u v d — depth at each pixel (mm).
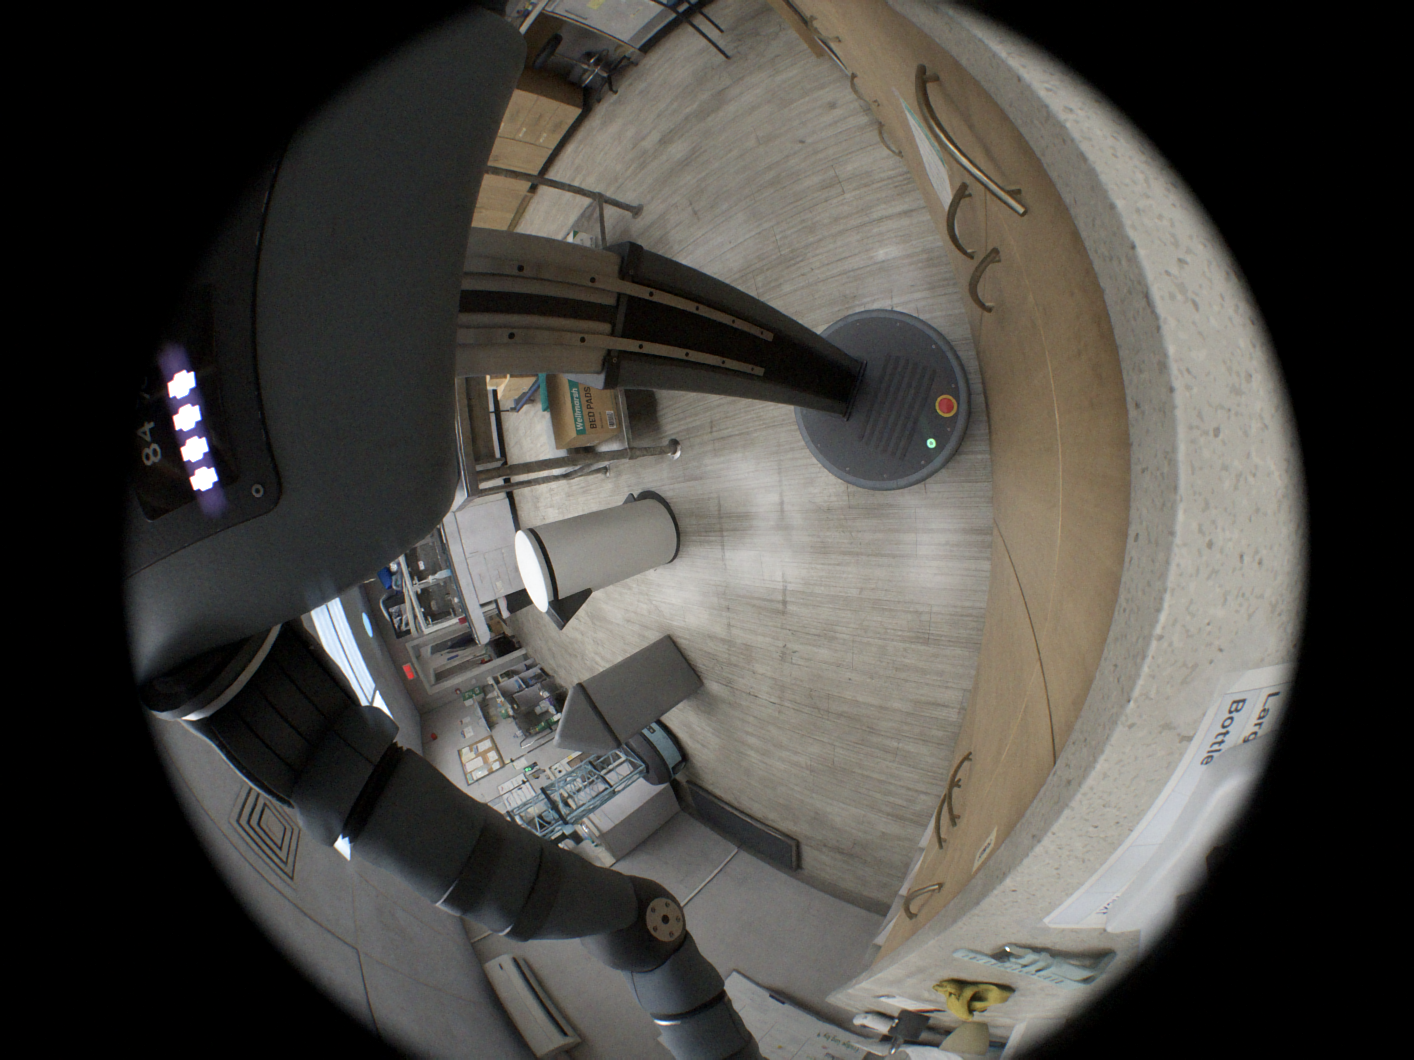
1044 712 143
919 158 244
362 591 3341
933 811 975
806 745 1390
